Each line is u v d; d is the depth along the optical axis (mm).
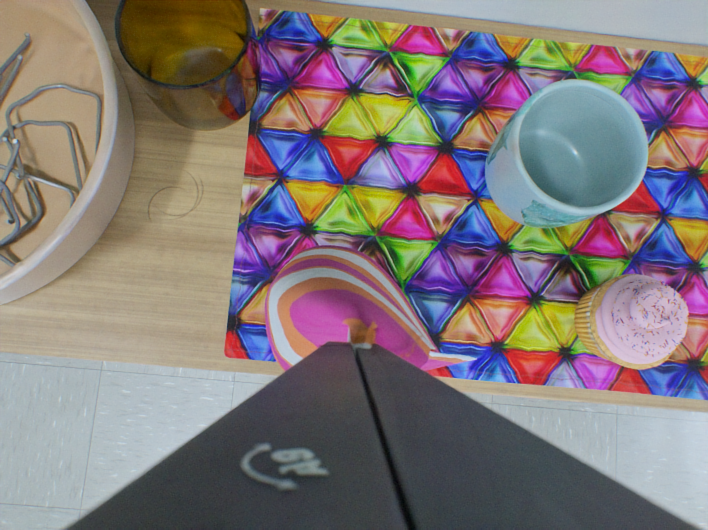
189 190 375
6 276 294
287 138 383
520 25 405
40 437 1192
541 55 402
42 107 371
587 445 1256
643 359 339
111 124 309
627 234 387
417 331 171
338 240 375
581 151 378
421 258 376
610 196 334
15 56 370
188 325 362
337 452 51
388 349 119
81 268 363
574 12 388
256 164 379
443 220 381
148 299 363
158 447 1203
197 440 52
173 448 1205
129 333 359
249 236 372
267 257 370
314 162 381
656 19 388
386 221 379
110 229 368
